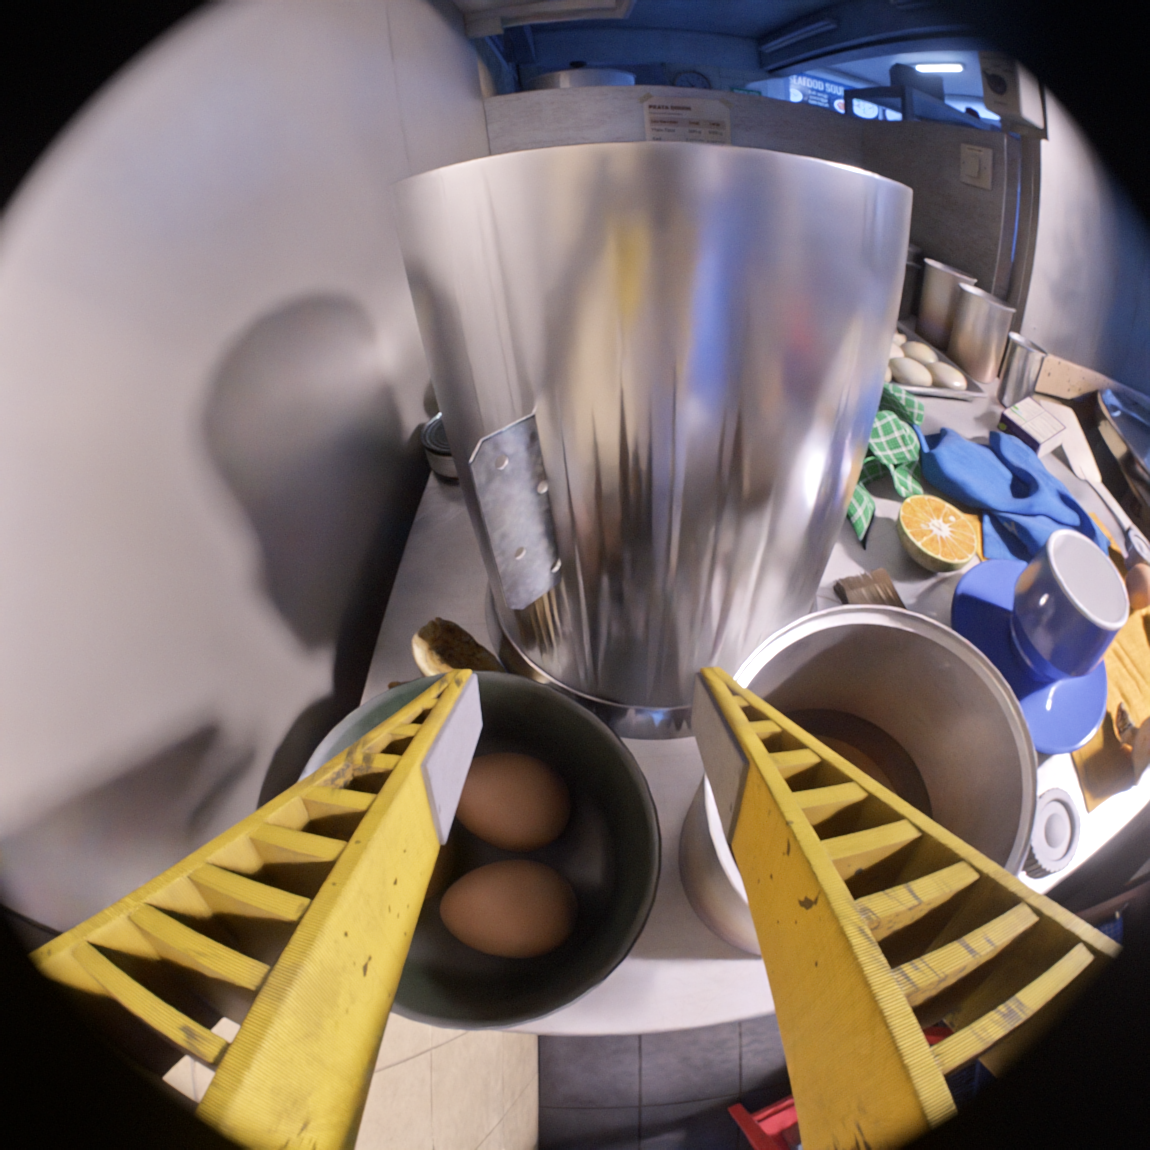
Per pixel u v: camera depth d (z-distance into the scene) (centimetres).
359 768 5.9
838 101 304.9
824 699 18.8
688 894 17.1
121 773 10.2
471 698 8.9
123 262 9.5
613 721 23.6
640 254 9.0
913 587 28.3
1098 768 15.1
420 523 37.3
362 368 32.4
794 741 6.4
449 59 43.0
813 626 15.1
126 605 12.0
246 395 19.4
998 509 30.5
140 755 11.4
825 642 15.7
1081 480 34.9
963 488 32.2
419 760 6.2
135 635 12.3
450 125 48.7
